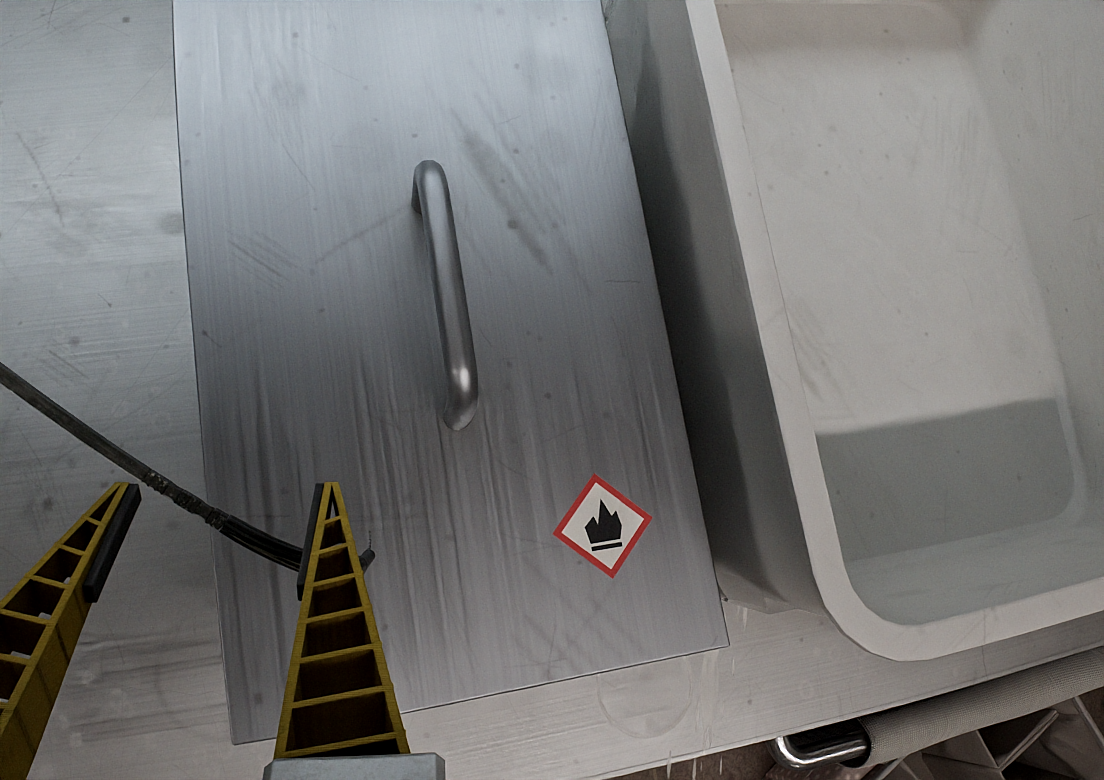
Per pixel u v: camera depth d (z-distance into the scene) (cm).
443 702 26.1
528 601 27.3
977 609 25.9
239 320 27.5
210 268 27.7
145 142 37.0
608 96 32.1
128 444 34.1
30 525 32.7
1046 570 30.2
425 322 28.7
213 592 33.5
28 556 32.4
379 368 28.0
